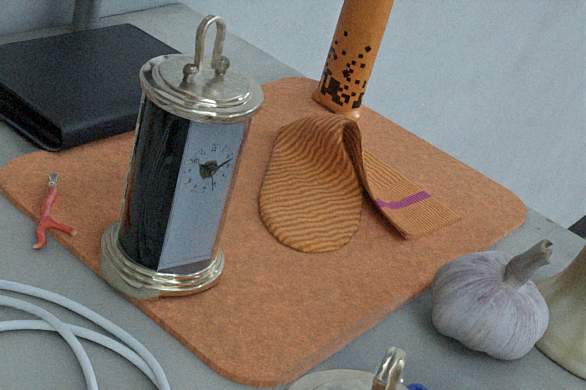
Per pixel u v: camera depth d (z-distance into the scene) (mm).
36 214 451
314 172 541
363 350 431
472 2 1160
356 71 598
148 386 379
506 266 438
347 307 449
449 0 1106
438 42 1143
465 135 1384
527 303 434
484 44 1260
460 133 1363
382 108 1117
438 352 443
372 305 455
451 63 1207
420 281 482
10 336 384
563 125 1766
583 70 1681
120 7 685
